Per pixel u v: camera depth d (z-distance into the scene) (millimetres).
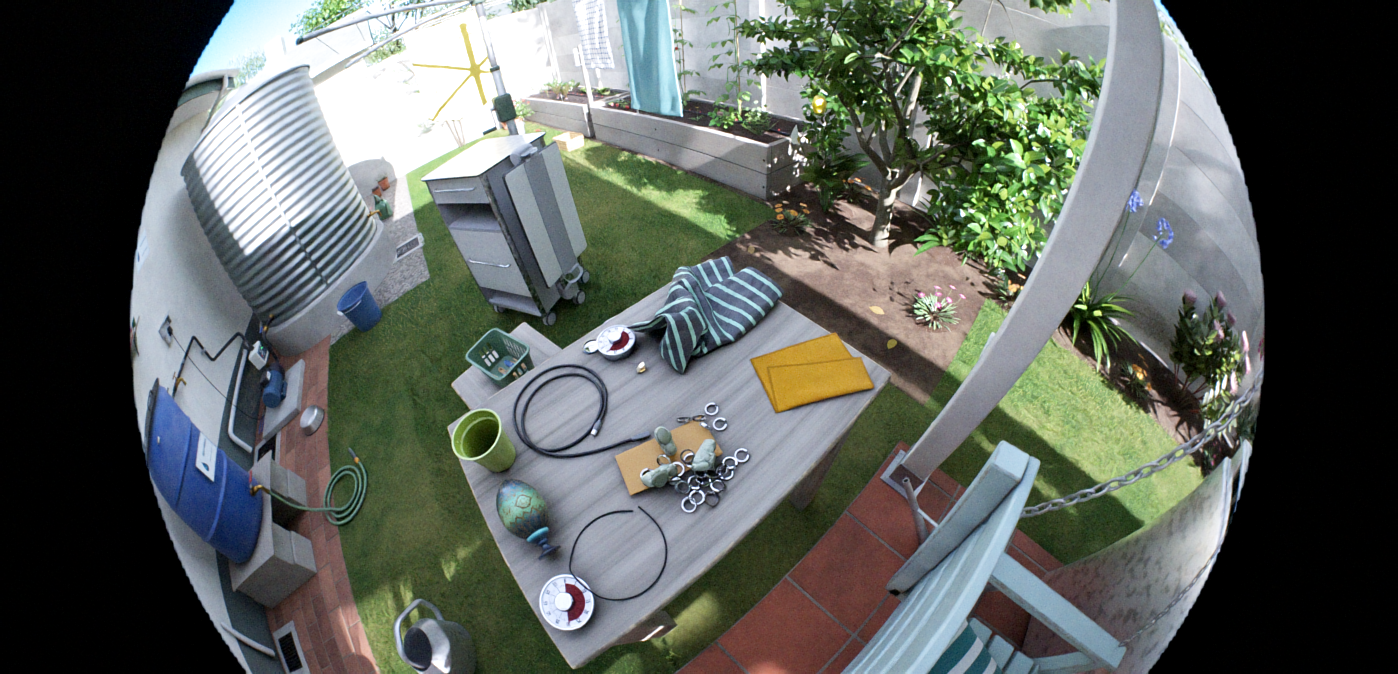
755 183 2560
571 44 4612
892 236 2197
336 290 2005
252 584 588
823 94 1913
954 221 1266
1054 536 886
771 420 599
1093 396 1221
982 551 261
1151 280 1194
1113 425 1099
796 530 1113
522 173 1313
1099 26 749
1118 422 1100
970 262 1980
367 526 1116
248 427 1348
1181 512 285
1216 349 706
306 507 1122
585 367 700
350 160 3858
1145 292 1259
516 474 558
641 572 448
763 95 2910
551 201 1496
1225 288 615
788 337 718
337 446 1390
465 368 1713
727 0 2521
